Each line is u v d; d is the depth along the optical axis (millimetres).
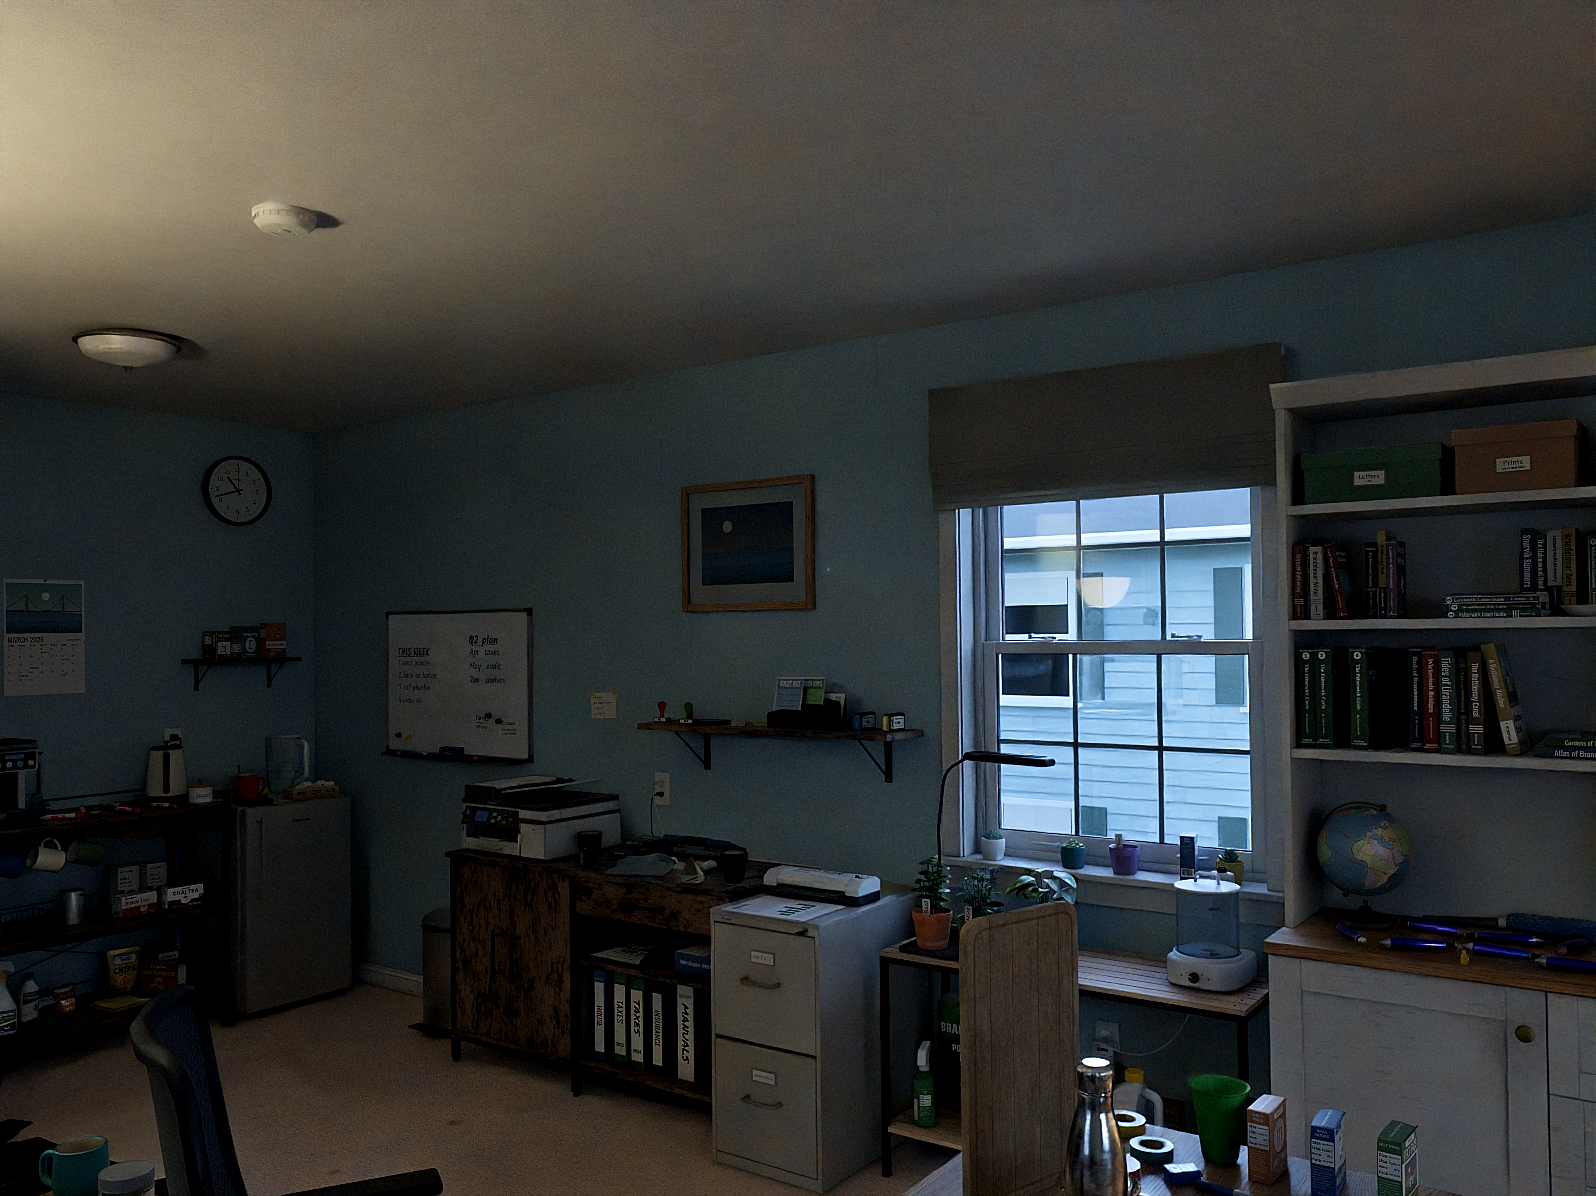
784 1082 3460
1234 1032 3345
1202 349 3411
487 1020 4383
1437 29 1987
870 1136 3583
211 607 5388
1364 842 2918
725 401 4378
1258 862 3403
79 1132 3879
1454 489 3028
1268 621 3288
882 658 3995
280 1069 4422
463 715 5149
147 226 2867
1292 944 2817
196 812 4853
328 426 5635
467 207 2764
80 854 4513
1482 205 2828
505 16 1911
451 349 4140
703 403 4436
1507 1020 2581
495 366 4411
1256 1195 1690
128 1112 4038
